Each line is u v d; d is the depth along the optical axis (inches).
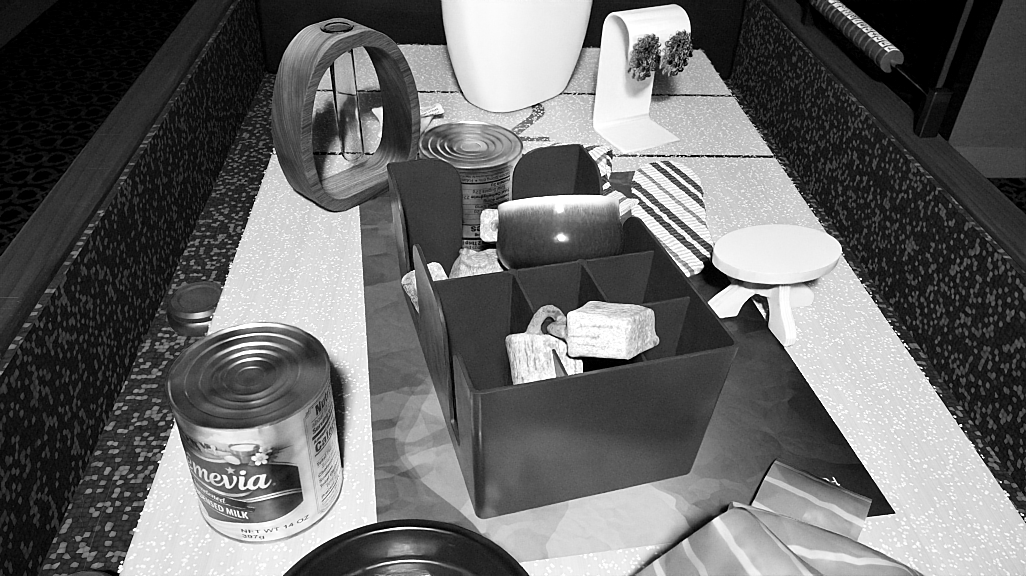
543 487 17.98
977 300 26.19
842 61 36.70
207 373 16.70
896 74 117.23
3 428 19.12
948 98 29.69
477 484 17.32
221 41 37.74
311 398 16.12
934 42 111.82
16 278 21.36
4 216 79.91
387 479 19.02
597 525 18.24
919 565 17.80
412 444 19.92
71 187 25.14
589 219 19.86
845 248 34.51
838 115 35.45
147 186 28.36
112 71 109.09
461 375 16.16
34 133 94.02
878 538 18.32
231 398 16.20
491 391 15.52
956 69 87.61
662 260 19.71
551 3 32.96
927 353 28.95
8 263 21.87
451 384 18.67
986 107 90.05
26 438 20.16
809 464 19.95
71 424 22.56
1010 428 24.69
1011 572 17.75
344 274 25.47
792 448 20.35
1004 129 91.84
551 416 16.49
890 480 19.70
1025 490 24.06
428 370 22.06
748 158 32.99
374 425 20.37
